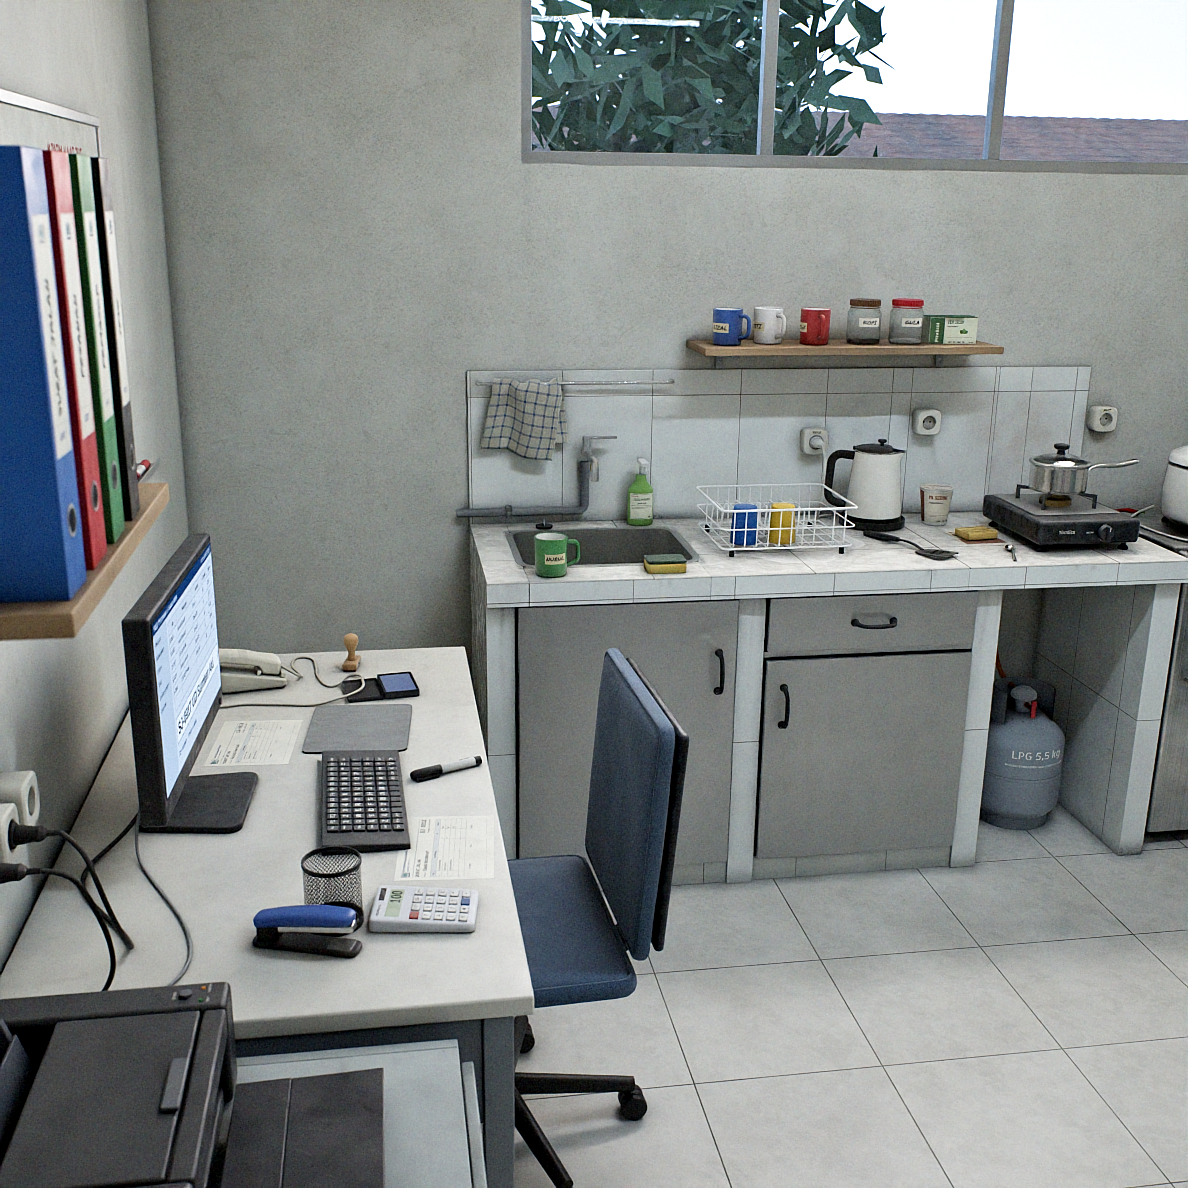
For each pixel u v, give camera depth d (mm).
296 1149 1380
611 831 2352
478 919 1838
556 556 3093
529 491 3617
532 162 3445
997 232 3627
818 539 3498
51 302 941
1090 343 3765
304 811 2156
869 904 3334
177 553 2156
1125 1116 2567
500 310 3472
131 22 2922
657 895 2227
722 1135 2501
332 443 3502
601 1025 2831
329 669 2807
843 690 3299
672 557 3179
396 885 1927
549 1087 2483
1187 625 3471
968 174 3568
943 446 3774
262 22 3185
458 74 3290
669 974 3021
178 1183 1196
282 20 3191
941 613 3281
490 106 3323
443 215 3381
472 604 3609
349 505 3557
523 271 3453
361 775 2249
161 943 1770
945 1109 2581
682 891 3386
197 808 2135
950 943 3162
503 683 3167
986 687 3382
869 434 3728
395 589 3645
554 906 2400
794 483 3734
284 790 2231
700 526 3519
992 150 3630
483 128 3336
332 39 3221
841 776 3369
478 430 3546
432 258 3407
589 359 3547
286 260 3351
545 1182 2376
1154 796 3612
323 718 2532
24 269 900
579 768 3244
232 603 3583
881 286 3619
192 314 3352
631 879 2216
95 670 2345
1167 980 3022
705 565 3233
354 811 2114
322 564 3591
